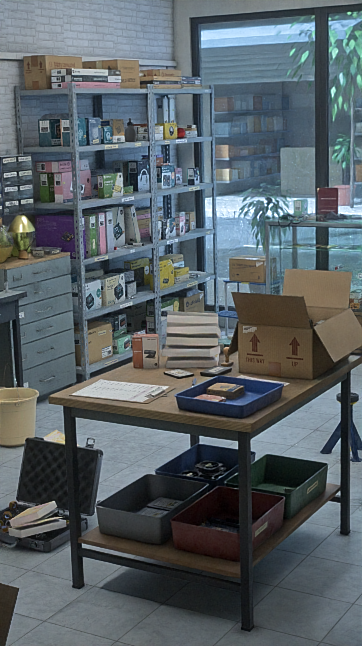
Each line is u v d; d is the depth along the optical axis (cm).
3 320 563.5
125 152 758.6
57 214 665.4
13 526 427.6
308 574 387.2
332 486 420.6
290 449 529.5
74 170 632.7
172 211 821.4
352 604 362.8
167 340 399.8
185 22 797.9
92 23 711.3
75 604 369.1
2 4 629.7
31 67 641.8
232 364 402.3
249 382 360.6
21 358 579.5
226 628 348.7
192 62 804.0
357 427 562.4
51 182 655.8
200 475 431.0
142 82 707.9
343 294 408.2
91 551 376.0
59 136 652.5
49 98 676.4
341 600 366.0
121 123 702.8
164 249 817.0
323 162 765.0
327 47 748.9
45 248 645.3
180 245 837.4
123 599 371.8
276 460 427.5
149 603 368.1
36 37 660.1
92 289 666.2
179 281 764.5
